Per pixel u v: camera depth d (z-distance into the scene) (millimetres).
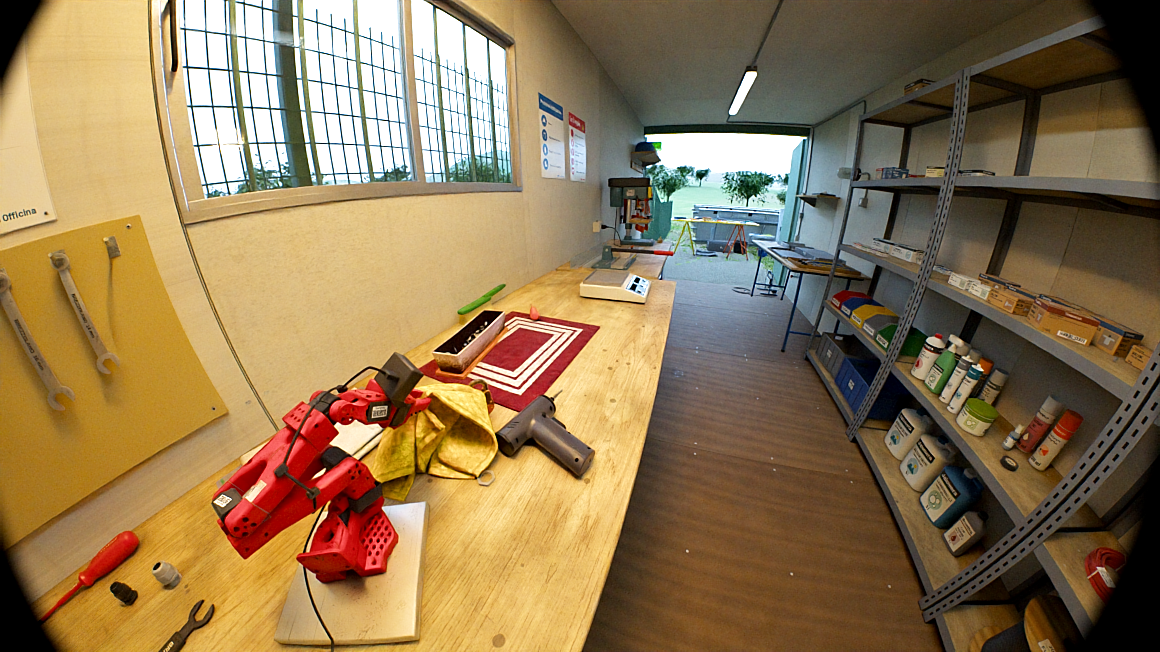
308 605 200
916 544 664
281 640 161
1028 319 449
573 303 1103
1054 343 337
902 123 1265
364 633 190
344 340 602
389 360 305
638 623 736
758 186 35227
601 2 1138
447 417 442
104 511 167
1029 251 561
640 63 1846
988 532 536
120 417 208
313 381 537
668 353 2401
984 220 786
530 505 365
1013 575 364
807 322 2845
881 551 755
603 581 270
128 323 223
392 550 277
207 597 174
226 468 355
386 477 355
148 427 245
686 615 740
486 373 668
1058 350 323
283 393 476
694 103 2675
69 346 149
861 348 1763
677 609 763
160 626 120
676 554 949
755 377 1999
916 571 631
